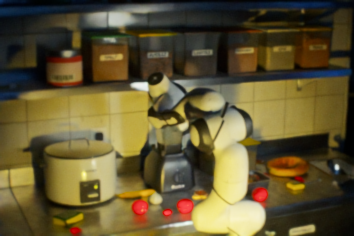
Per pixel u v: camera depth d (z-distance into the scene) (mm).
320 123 3580
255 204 2202
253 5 2899
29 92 2570
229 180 2063
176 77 2897
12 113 2863
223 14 3184
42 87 2640
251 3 2893
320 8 3051
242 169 2054
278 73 3037
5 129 2866
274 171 3100
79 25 2900
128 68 3025
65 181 2638
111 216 2589
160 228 2497
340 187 2921
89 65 2784
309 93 3503
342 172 2982
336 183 2945
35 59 2852
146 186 2951
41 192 2854
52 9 2534
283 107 3453
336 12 3460
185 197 2813
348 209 2896
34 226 2475
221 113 2091
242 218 2166
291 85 3443
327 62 3210
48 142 2962
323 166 3250
